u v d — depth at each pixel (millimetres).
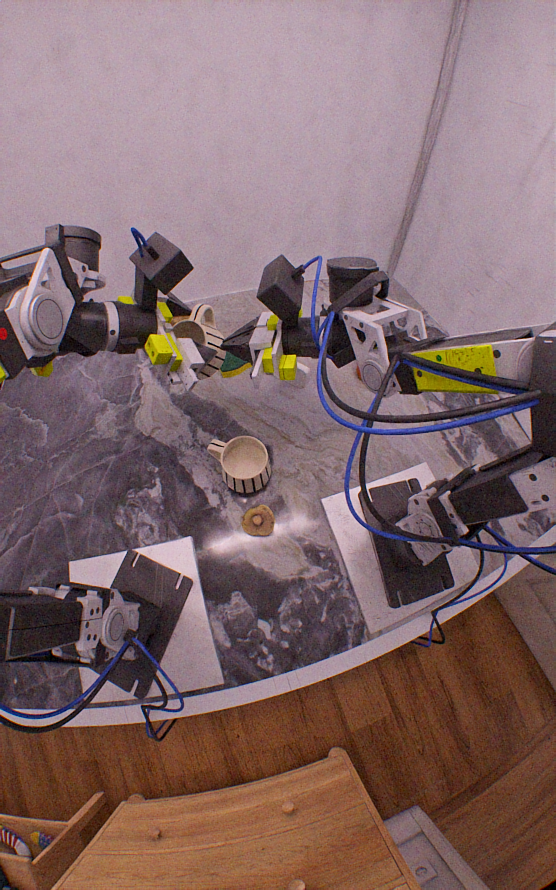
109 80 308
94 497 492
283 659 358
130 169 472
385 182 638
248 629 383
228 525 473
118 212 541
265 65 355
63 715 285
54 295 185
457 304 693
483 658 860
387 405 610
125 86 328
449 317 739
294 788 545
